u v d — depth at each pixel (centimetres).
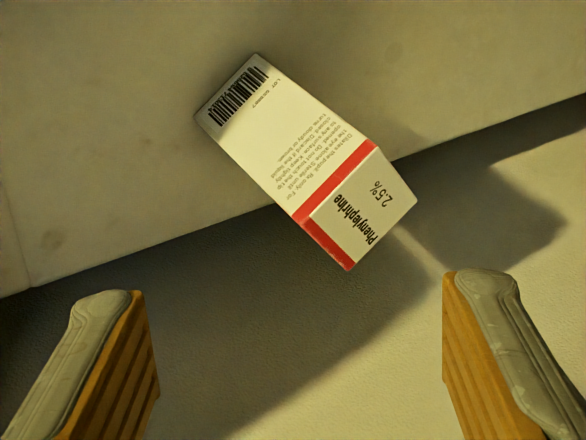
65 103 24.3
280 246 35.3
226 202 30.2
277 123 24.6
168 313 31.8
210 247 35.3
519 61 35.2
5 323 31.4
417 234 36.0
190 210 29.5
